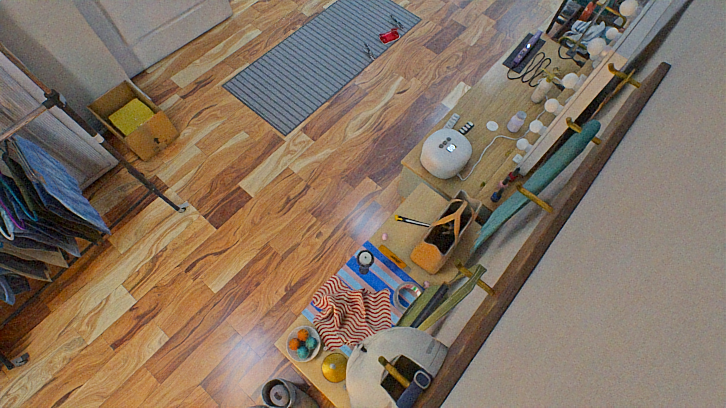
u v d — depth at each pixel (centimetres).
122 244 223.9
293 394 164.7
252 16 306.8
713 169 25.8
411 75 286.6
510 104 181.6
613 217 37.2
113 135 255.1
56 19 196.6
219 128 260.5
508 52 195.9
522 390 27.7
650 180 35.3
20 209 157.7
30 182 167.7
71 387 191.9
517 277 50.4
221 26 300.9
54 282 213.3
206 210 234.9
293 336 119.7
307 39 297.9
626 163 47.5
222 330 205.9
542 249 52.2
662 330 18.6
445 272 131.7
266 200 239.1
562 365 25.1
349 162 252.9
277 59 288.1
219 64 284.4
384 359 48.3
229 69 282.7
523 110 180.4
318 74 283.4
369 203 240.8
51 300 209.2
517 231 95.1
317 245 227.9
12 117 180.4
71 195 172.1
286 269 221.2
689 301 18.3
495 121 177.1
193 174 244.9
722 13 60.8
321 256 225.2
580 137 63.8
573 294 32.2
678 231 24.0
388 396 47.4
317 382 115.9
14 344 199.2
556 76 190.2
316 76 282.5
